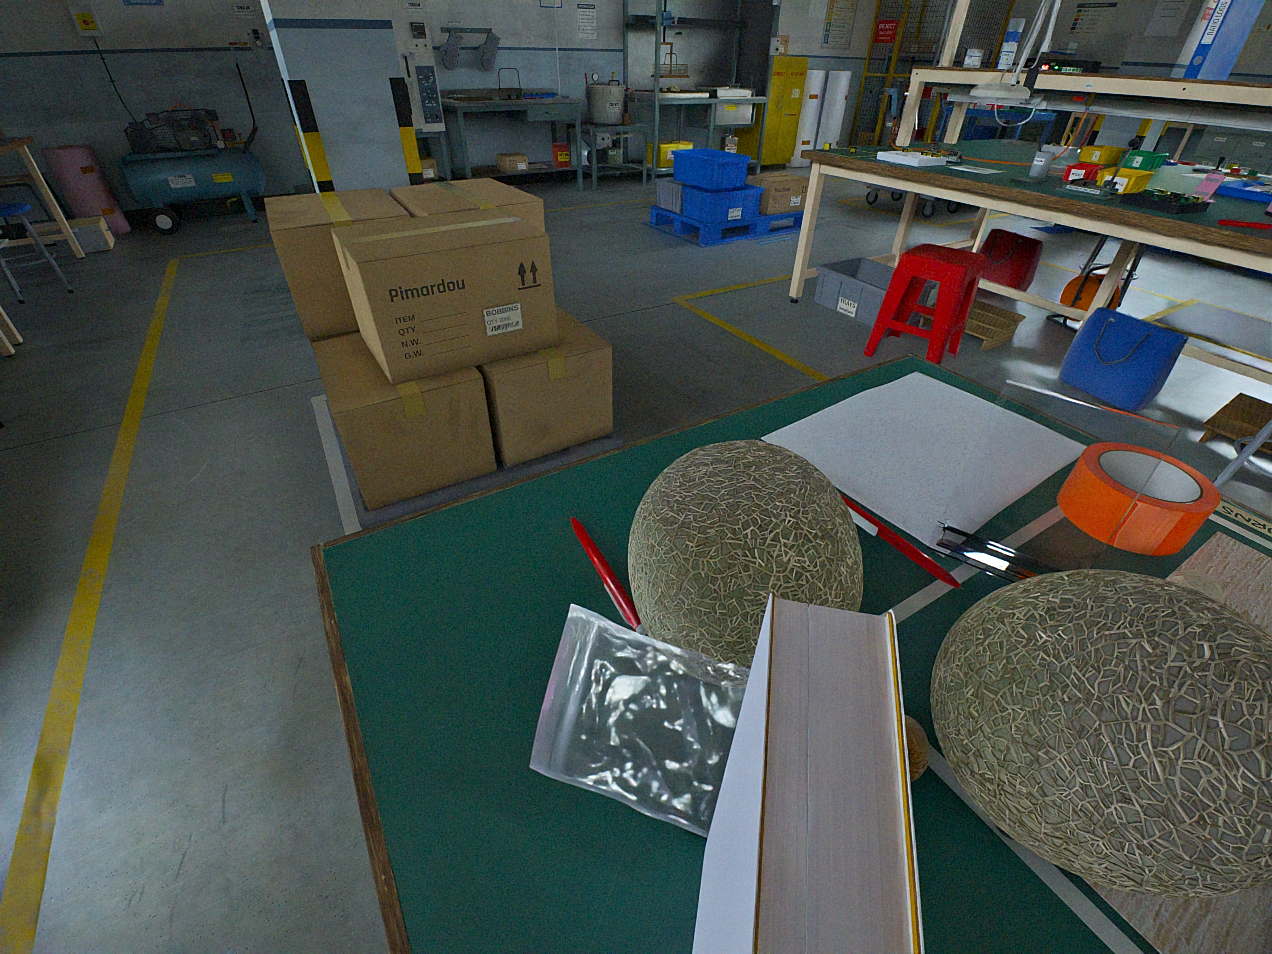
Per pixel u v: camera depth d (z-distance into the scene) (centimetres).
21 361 243.7
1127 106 219.5
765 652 15.1
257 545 152.0
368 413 128.8
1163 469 49.8
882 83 747.1
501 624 40.6
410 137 199.1
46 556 147.3
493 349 143.7
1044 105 242.9
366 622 40.6
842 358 251.6
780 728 13.1
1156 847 20.2
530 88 541.2
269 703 114.8
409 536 47.9
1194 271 377.0
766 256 380.8
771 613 15.5
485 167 535.2
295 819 97.1
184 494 169.3
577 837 29.5
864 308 282.9
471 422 144.3
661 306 301.1
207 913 85.6
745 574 28.4
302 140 201.9
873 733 13.1
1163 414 215.6
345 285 153.6
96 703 113.7
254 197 479.4
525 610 41.7
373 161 197.7
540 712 35.2
